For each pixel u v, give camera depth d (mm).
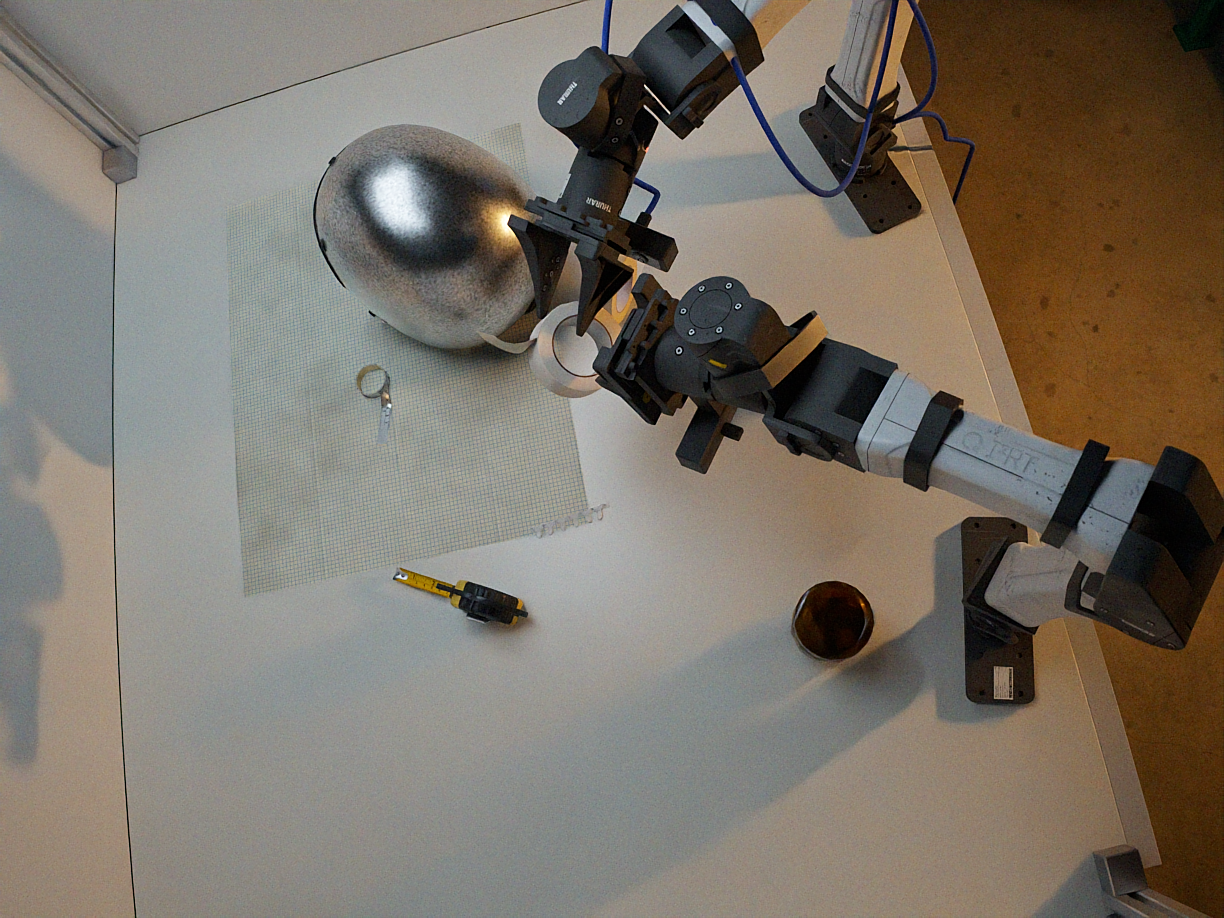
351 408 1120
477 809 965
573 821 946
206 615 1076
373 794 986
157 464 1144
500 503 1055
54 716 947
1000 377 1006
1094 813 867
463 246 918
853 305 1054
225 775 1018
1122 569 502
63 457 1060
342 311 1160
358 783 992
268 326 1173
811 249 1081
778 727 940
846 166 1067
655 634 987
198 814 1010
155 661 1070
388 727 1004
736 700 954
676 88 725
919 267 1054
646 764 951
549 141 1182
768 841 911
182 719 1044
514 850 947
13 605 926
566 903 924
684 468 1032
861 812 904
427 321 967
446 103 1226
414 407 1106
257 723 1029
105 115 1230
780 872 901
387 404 1111
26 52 1063
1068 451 546
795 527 994
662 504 1025
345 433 1111
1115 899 807
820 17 1171
